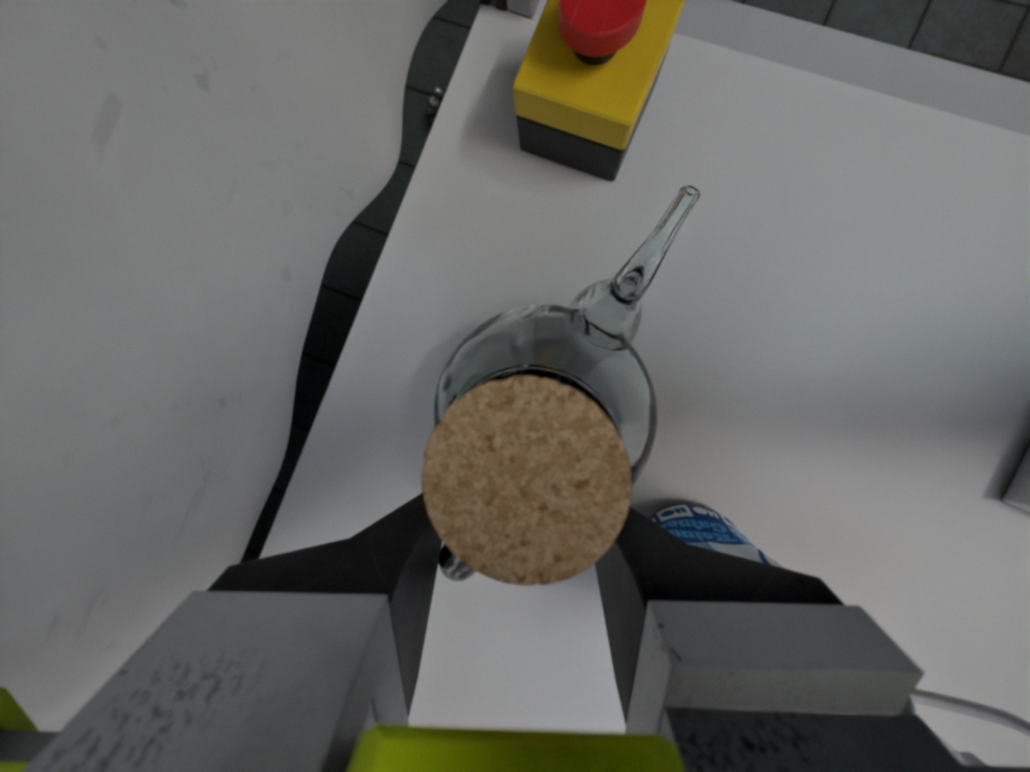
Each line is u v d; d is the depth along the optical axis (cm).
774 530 22.8
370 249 102.8
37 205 12.1
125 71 12.9
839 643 5.9
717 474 23.2
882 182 22.1
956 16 85.6
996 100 21.7
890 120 22.1
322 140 20.1
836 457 22.4
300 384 105.2
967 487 21.5
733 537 19.8
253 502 25.7
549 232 24.6
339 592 7.1
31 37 10.9
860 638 6.0
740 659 5.7
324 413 26.5
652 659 6.4
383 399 26.0
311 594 6.8
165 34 13.0
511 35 24.9
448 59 100.2
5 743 6.0
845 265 22.4
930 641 21.7
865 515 22.2
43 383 13.3
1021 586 21.2
